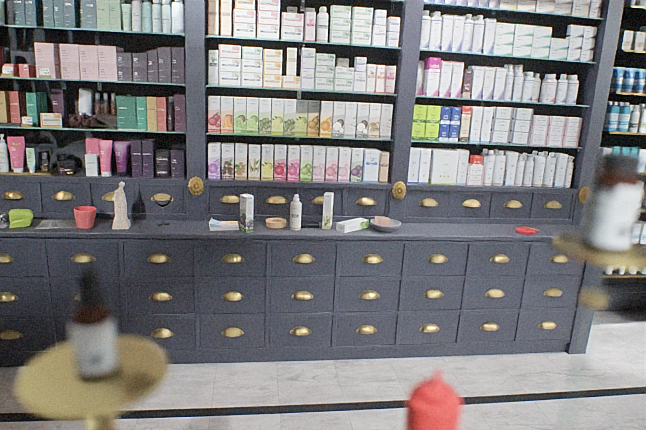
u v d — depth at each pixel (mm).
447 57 2979
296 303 2680
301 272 2638
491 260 2774
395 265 2704
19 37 2632
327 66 2646
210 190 2689
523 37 2749
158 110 2617
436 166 2864
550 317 2931
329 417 2328
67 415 365
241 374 2638
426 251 2708
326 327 2742
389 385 2608
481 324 2876
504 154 2969
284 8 2783
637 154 445
